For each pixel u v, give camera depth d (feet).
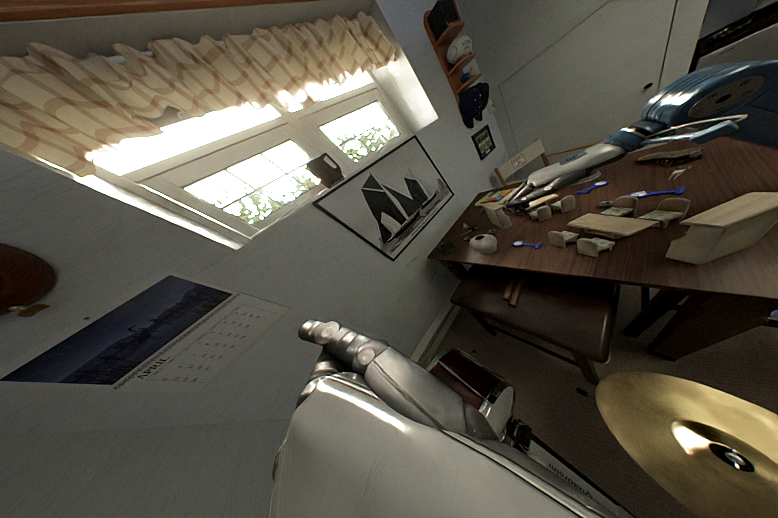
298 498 0.195
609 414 1.381
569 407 2.227
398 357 0.328
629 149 0.948
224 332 1.759
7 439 1.141
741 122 0.760
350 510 0.168
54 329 1.221
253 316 1.894
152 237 1.446
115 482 1.193
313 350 2.343
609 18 2.892
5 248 1.064
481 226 2.609
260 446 1.808
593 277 1.254
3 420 1.142
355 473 0.182
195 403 1.689
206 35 1.579
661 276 1.049
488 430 0.218
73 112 1.215
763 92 0.670
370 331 2.894
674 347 1.729
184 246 1.558
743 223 0.786
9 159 1.084
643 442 1.215
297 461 0.215
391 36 2.709
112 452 1.303
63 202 1.201
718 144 1.489
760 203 0.765
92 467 1.202
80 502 1.070
